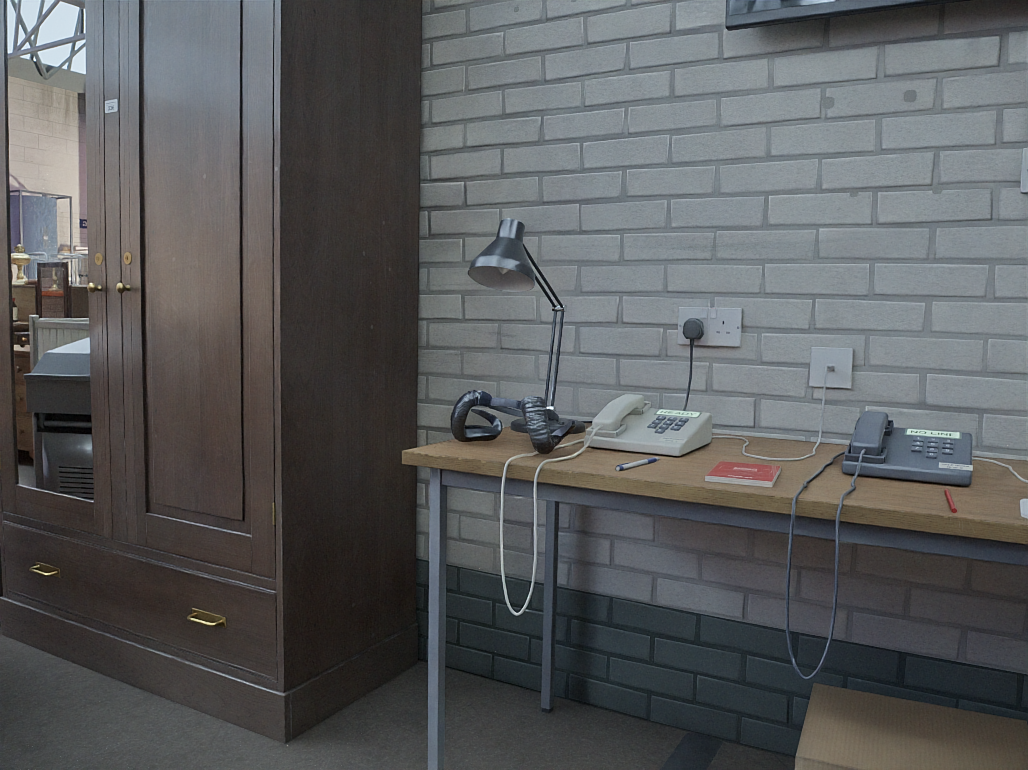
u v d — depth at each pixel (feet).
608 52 6.473
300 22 5.930
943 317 5.471
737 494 4.142
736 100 6.020
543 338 6.928
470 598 7.474
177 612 6.751
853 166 5.669
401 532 7.416
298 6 5.901
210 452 6.429
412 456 5.102
